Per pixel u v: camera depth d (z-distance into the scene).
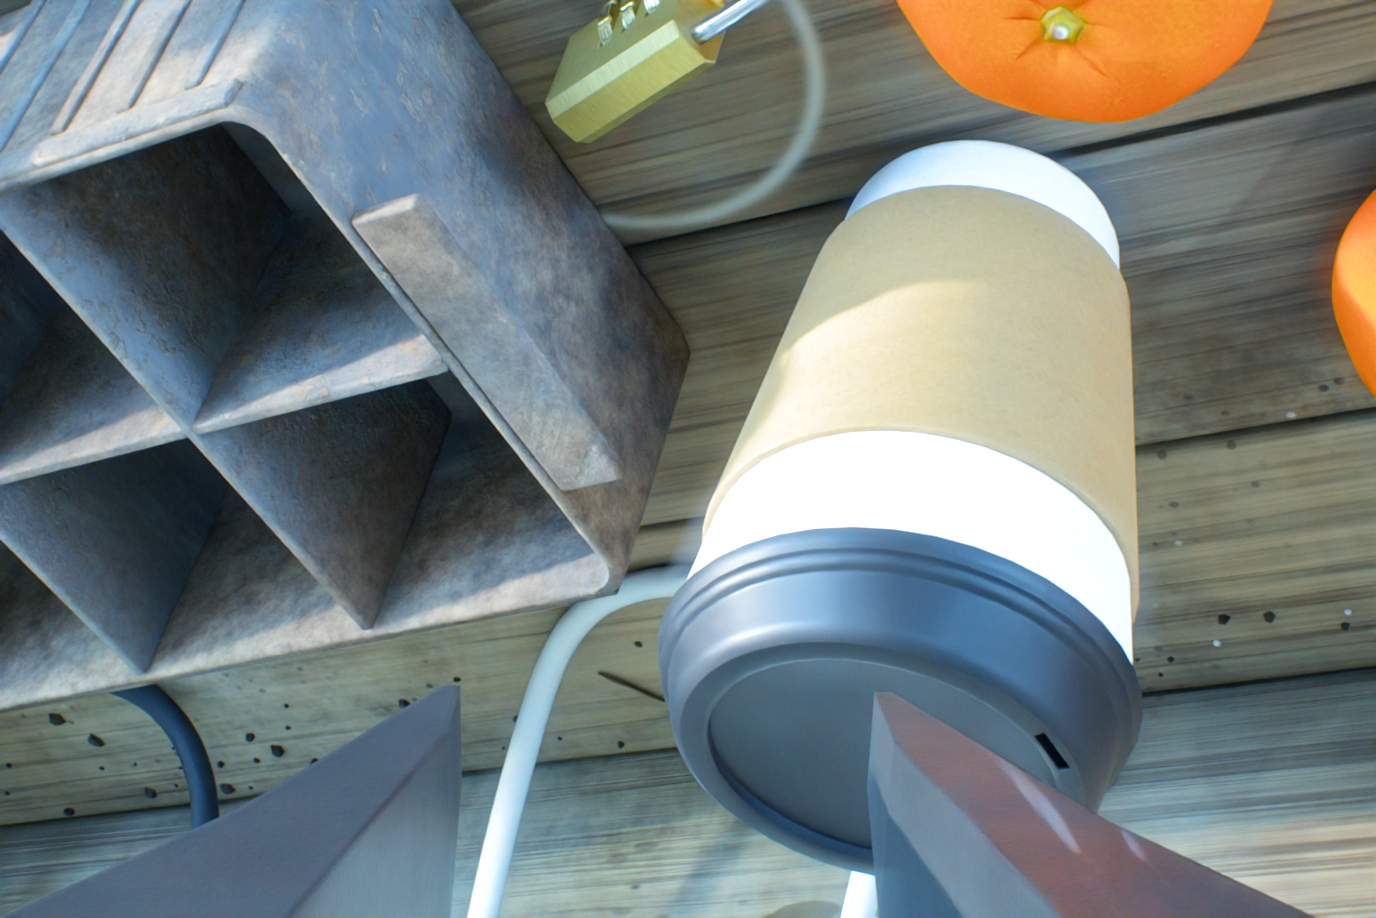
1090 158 0.395
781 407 0.354
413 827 0.188
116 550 0.457
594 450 0.385
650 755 0.543
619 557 0.406
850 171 0.406
